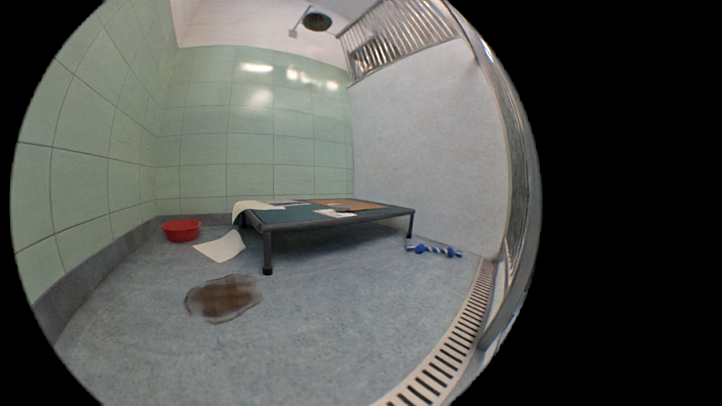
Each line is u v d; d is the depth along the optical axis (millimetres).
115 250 422
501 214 230
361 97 1084
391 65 704
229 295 388
